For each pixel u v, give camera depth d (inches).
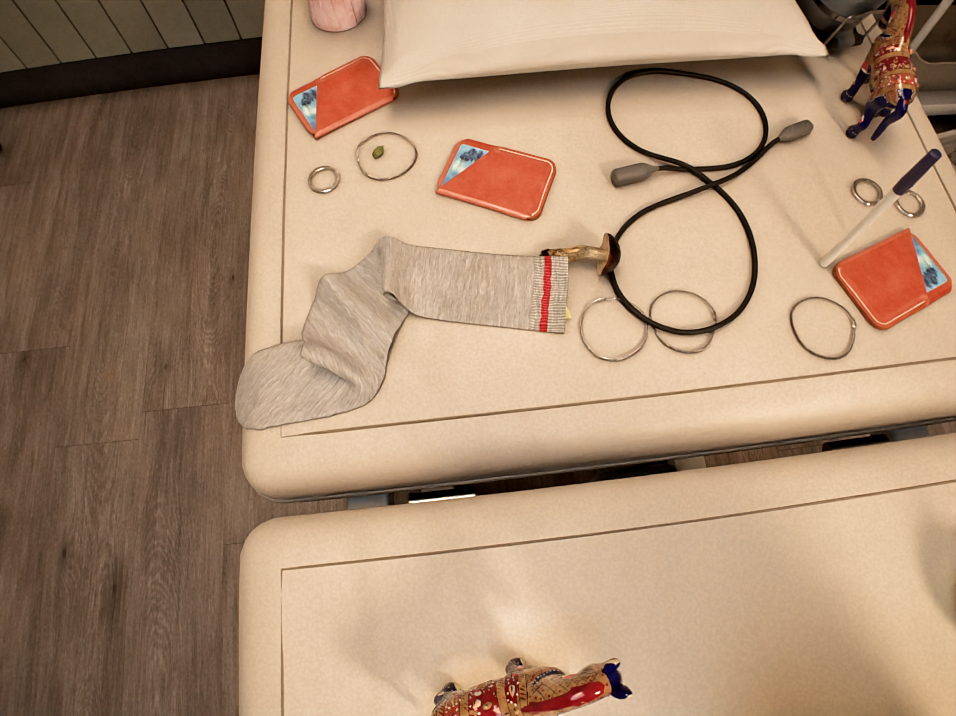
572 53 20.85
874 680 15.15
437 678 15.39
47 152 57.49
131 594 42.15
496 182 20.90
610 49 20.88
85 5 50.74
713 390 18.41
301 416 18.10
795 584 16.18
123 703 39.41
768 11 21.00
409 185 21.14
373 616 16.02
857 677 15.19
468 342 18.91
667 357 18.78
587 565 16.52
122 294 51.38
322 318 19.20
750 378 18.52
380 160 21.58
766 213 20.70
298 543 16.88
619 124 22.15
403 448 17.86
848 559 16.40
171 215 54.42
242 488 45.08
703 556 16.56
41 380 48.40
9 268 52.49
